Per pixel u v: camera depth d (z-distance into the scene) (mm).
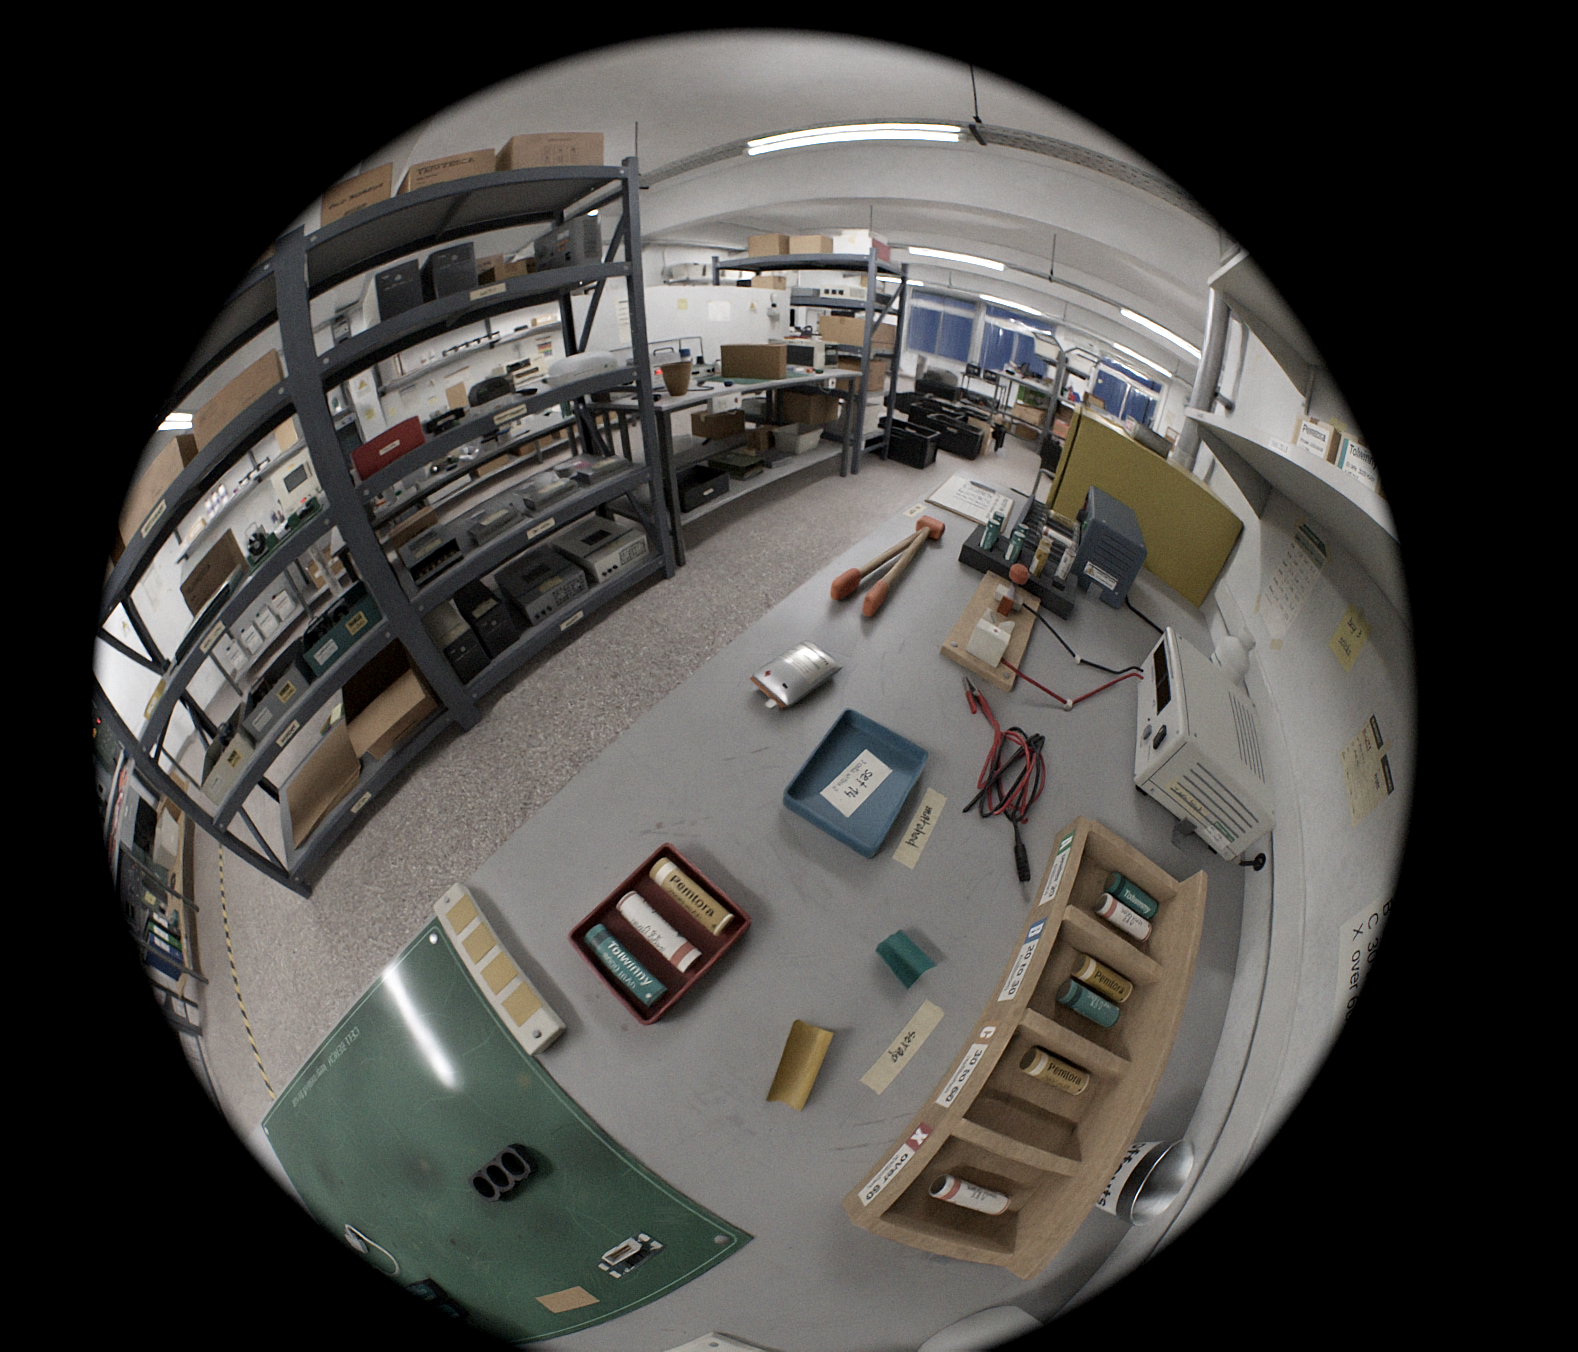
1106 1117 115
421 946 235
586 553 1760
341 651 906
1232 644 305
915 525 623
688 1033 224
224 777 541
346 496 671
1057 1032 169
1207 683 285
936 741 367
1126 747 355
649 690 1594
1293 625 225
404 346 760
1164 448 533
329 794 1045
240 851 589
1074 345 4546
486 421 926
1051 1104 154
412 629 1080
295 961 728
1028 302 4373
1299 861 129
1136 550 430
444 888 1073
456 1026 201
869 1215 112
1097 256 1428
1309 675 181
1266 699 275
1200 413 285
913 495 2777
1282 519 236
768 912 279
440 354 2286
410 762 1367
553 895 280
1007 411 6491
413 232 366
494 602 1433
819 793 334
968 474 823
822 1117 186
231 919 667
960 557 554
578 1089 191
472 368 2636
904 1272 83
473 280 579
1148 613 526
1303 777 166
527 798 1301
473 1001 217
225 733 611
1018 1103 163
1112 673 425
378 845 1128
